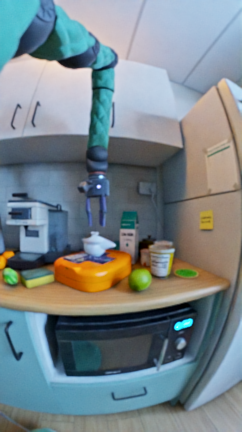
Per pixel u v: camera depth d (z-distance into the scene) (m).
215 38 0.399
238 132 0.324
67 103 0.541
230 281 0.374
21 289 0.329
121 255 0.518
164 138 0.606
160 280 0.432
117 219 0.900
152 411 0.356
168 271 0.442
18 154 0.682
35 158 0.767
